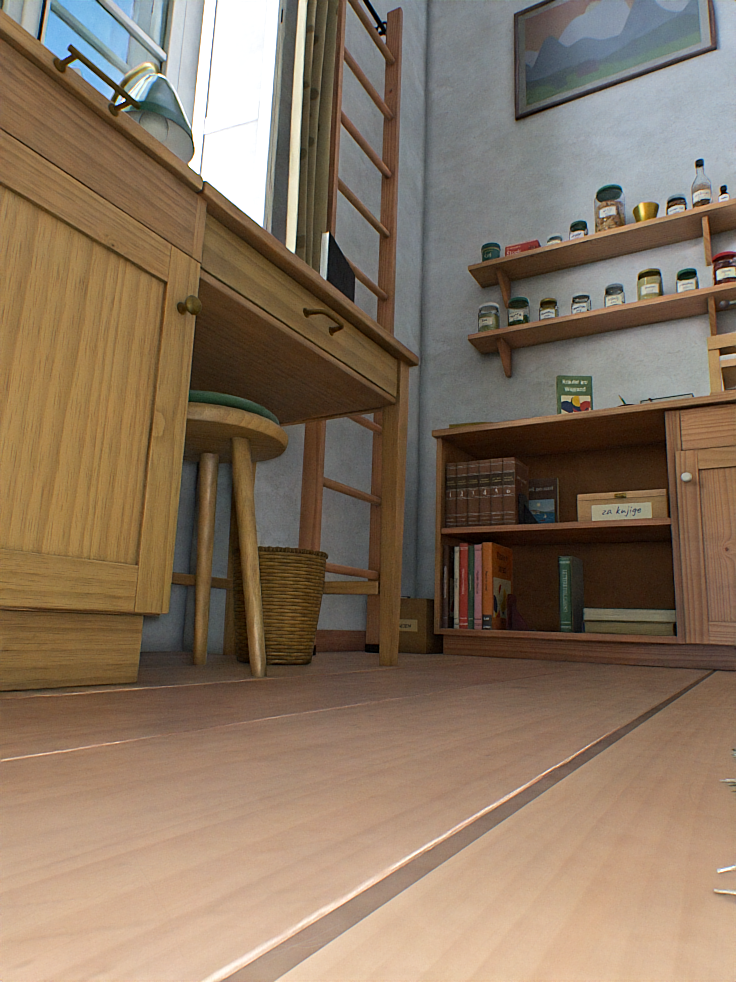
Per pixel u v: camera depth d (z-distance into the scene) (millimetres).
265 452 1284
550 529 2186
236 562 1462
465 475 2393
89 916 193
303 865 240
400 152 2972
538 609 2517
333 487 2085
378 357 1531
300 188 2013
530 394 2715
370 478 2529
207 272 1056
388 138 2641
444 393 2916
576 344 2657
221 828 280
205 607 1306
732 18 2588
